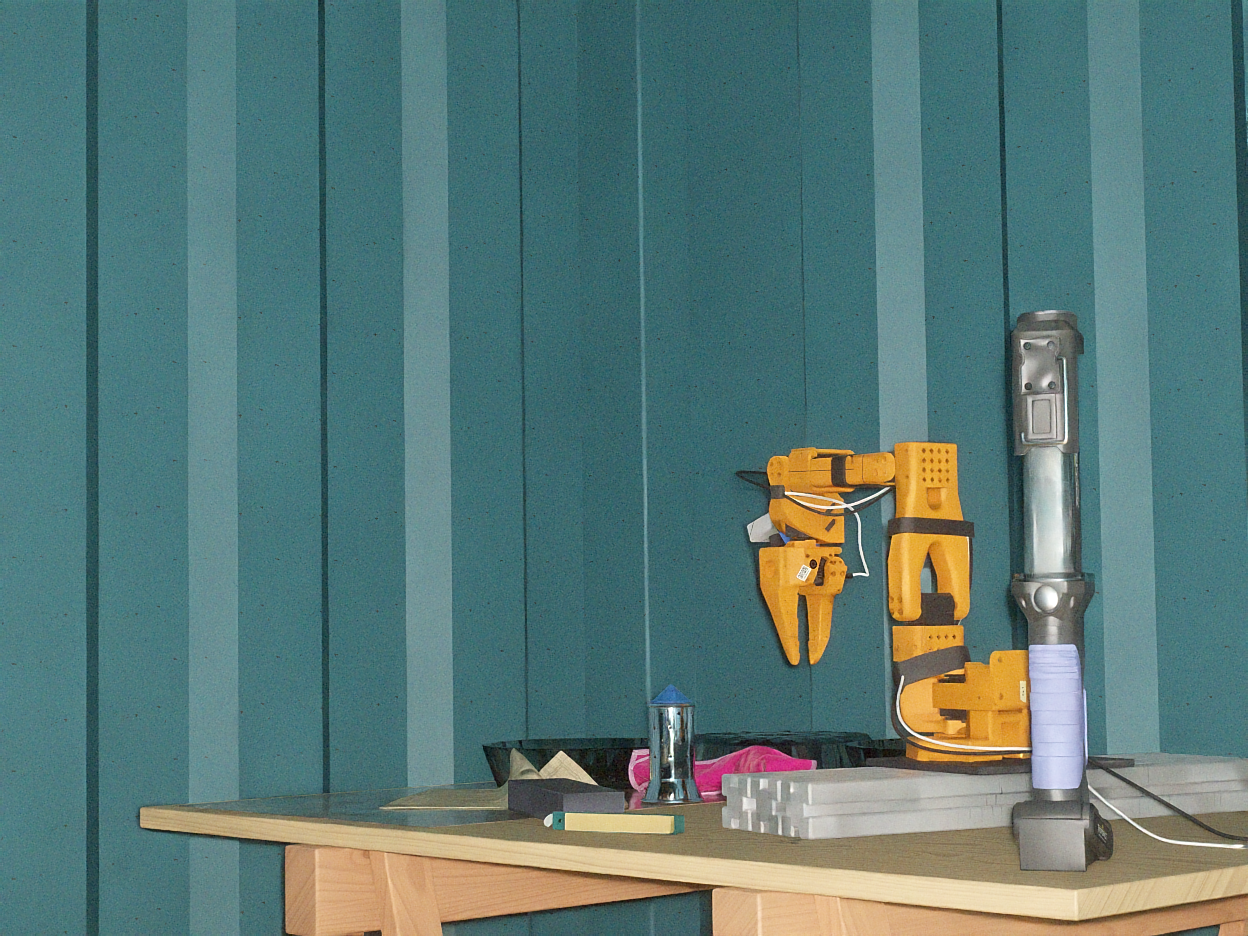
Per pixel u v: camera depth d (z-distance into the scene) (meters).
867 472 1.980
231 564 2.463
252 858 2.454
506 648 2.698
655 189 2.799
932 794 1.775
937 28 2.567
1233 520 2.284
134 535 2.424
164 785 2.431
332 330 2.605
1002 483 2.484
